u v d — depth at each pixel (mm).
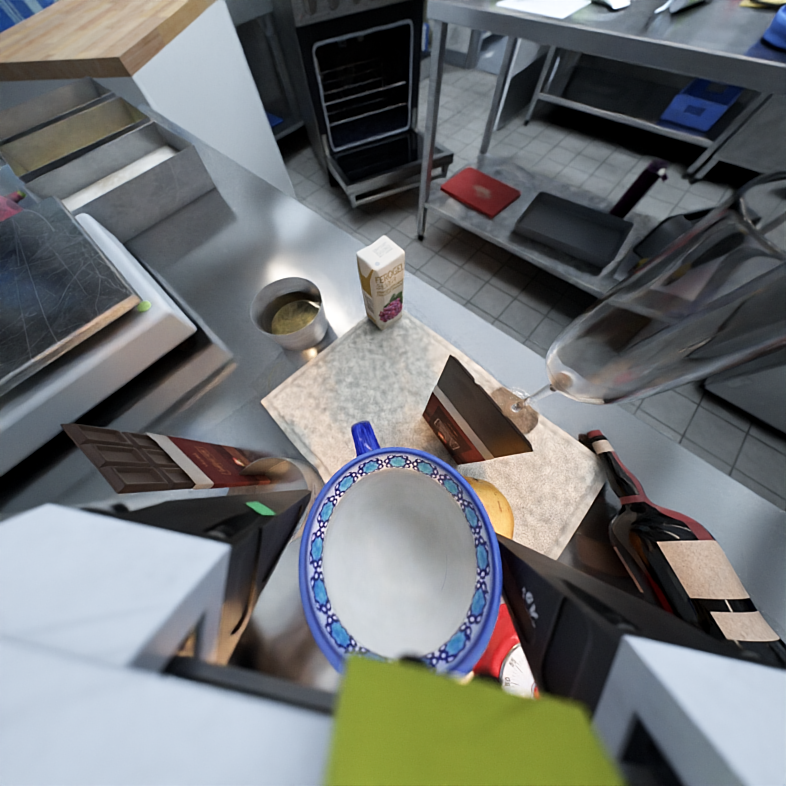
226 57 1046
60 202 329
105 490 266
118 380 288
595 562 217
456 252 1583
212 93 996
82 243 289
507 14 728
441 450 257
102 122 507
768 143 1405
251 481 226
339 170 1582
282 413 283
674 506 230
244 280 373
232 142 1121
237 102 1128
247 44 1838
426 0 2366
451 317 325
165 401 302
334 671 200
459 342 310
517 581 81
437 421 227
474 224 1316
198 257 399
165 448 178
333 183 1887
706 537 171
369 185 1501
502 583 90
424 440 262
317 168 2037
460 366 130
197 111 939
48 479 274
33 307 253
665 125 1644
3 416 238
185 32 867
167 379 314
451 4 790
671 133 1629
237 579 57
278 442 275
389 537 161
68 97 554
